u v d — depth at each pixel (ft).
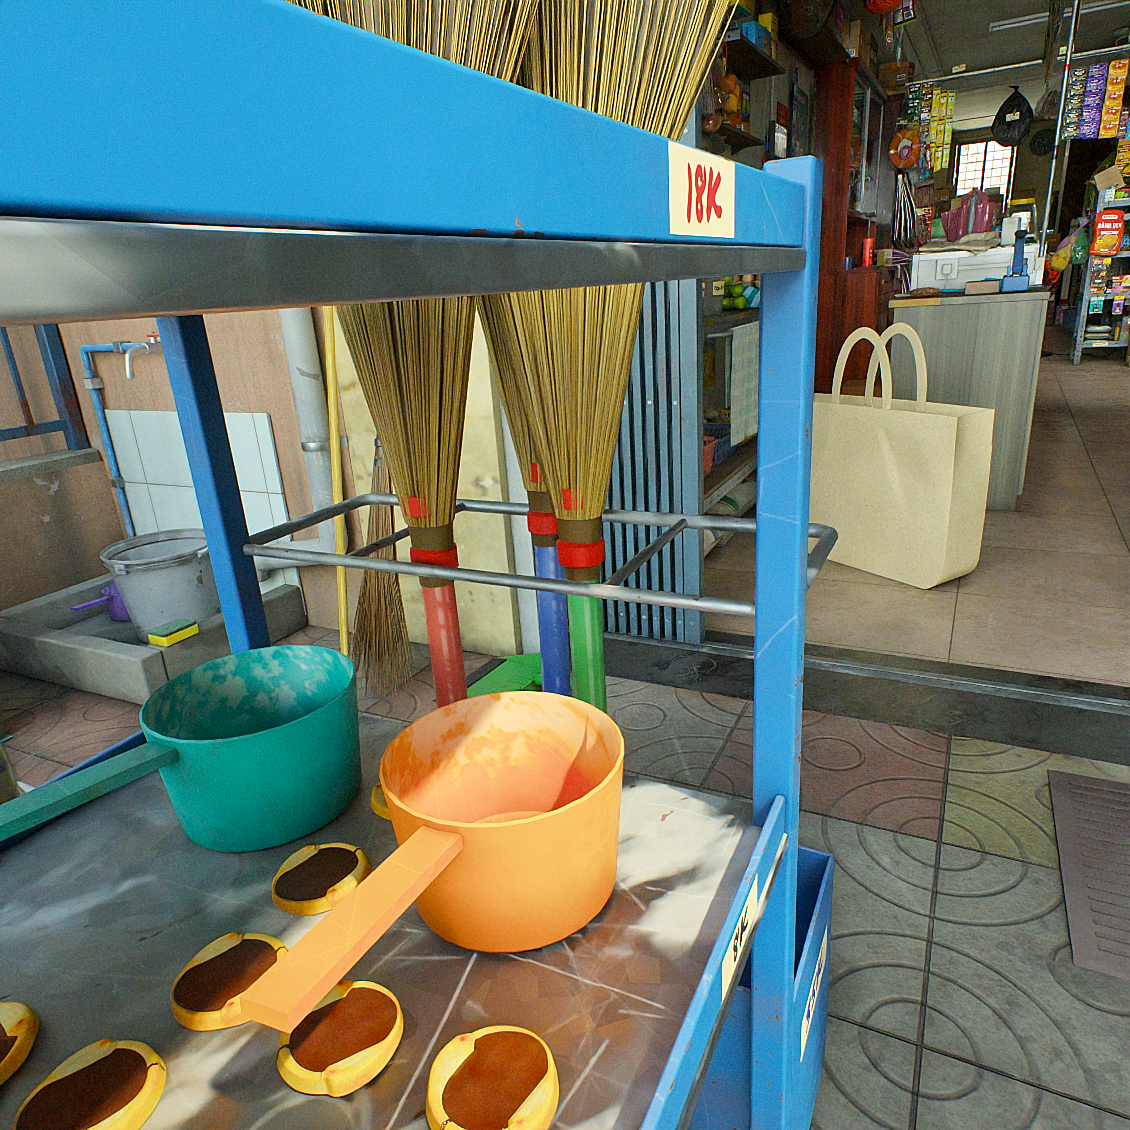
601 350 1.789
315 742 1.672
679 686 6.097
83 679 6.614
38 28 0.263
